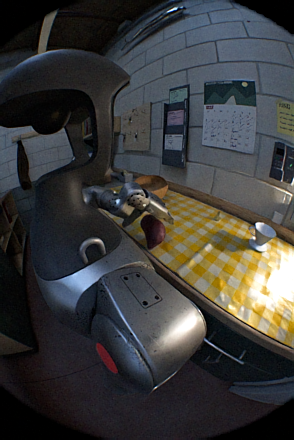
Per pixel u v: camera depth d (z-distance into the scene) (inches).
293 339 3.63
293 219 14.97
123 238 5.19
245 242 17.79
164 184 29.94
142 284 3.50
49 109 2.45
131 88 34.35
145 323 2.34
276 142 13.90
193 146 28.30
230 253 15.95
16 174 48.53
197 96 21.48
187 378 16.81
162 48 17.83
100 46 30.80
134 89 33.72
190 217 24.22
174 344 2.08
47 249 3.36
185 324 2.69
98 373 16.70
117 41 24.18
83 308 2.93
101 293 2.98
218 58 12.18
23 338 13.18
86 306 3.01
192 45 12.77
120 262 3.98
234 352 8.50
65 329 27.12
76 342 24.28
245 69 10.31
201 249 16.60
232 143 21.03
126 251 4.52
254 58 6.90
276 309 7.62
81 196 4.77
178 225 21.81
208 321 10.81
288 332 4.68
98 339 2.20
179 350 2.02
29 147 48.47
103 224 5.15
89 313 3.06
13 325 13.12
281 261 13.13
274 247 16.12
